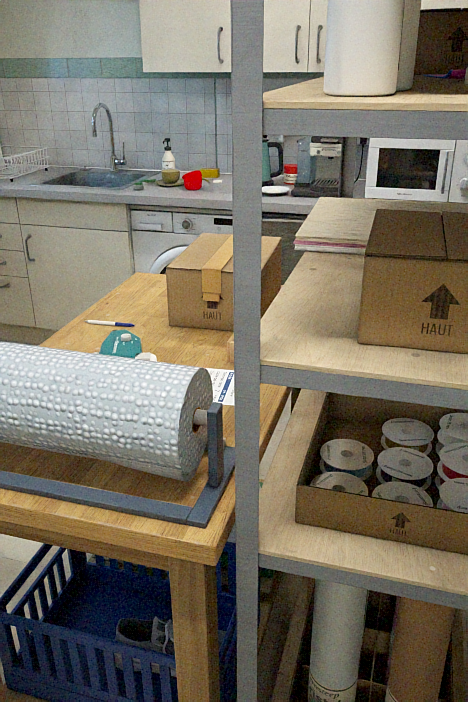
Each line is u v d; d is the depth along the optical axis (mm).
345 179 1654
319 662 1142
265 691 1650
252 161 703
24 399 962
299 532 981
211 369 1392
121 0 3159
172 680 1467
